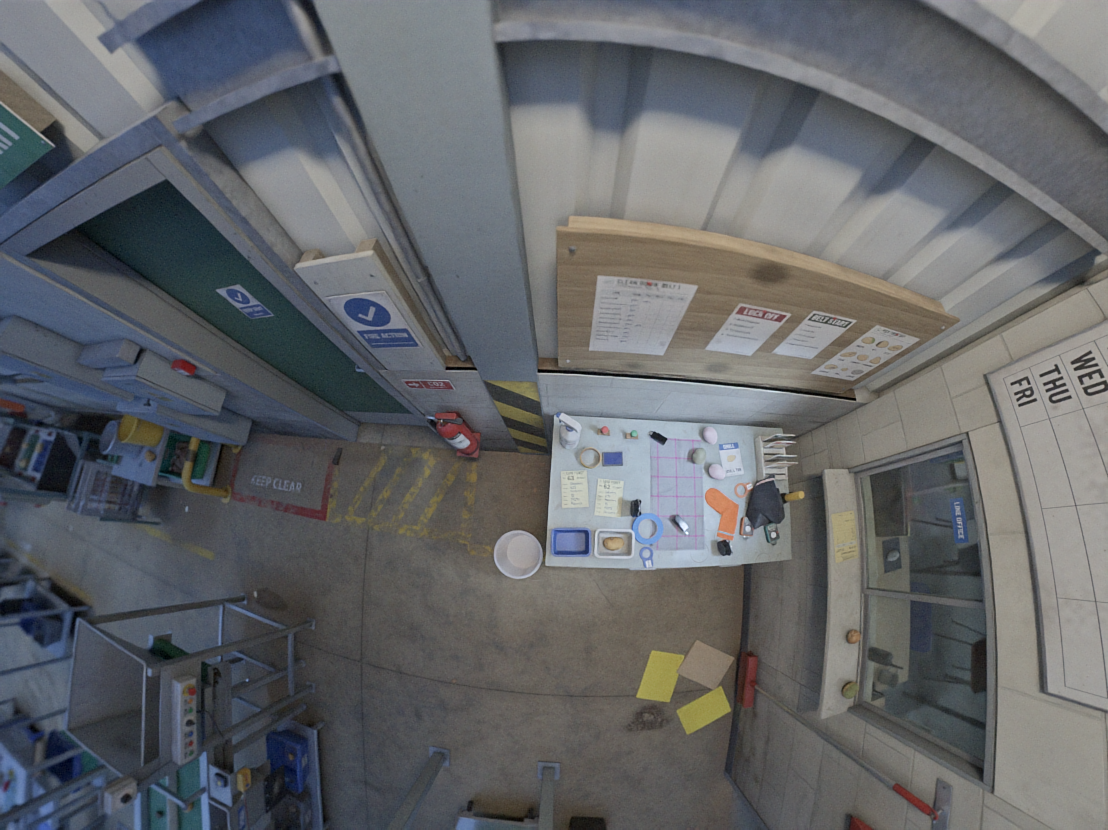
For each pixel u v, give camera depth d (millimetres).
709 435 1330
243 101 232
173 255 581
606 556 1187
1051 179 203
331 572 1955
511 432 1750
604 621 1911
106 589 1684
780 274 541
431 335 960
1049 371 378
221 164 328
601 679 1789
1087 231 209
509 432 1754
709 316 709
